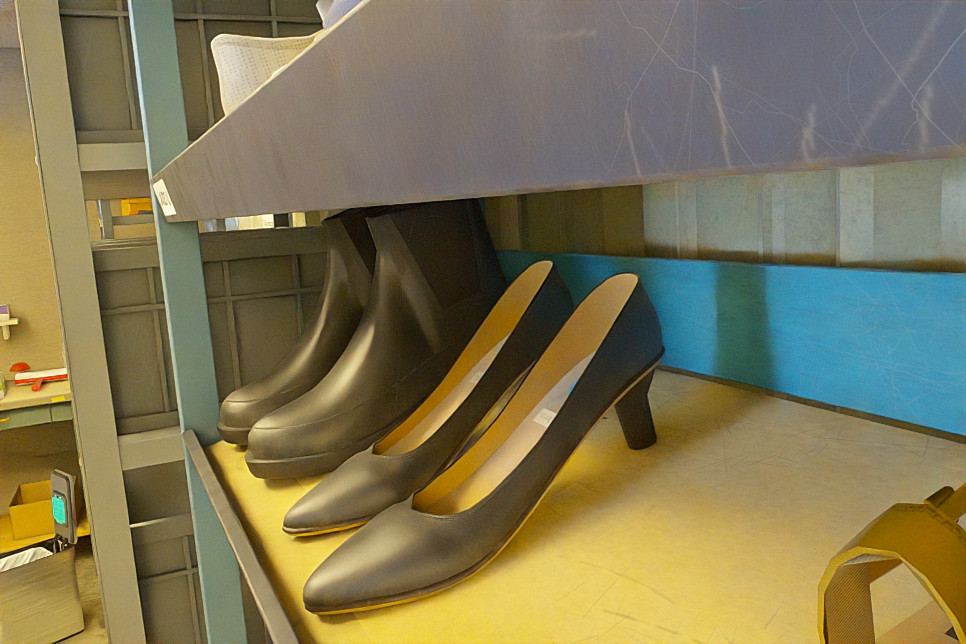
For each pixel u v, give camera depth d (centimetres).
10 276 389.3
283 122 25.9
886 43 7.1
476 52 13.4
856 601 28.5
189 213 58.9
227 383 96.3
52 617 305.7
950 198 49.7
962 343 42.1
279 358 98.8
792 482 44.2
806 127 8.2
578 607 39.6
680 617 36.7
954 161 49.2
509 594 42.4
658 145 10.3
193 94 91.2
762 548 39.6
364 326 70.4
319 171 24.4
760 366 55.4
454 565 44.5
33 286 394.1
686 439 52.8
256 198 34.7
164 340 92.6
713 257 69.5
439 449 57.6
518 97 12.8
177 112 78.5
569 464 54.5
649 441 53.3
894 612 33.0
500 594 42.6
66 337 82.8
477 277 71.1
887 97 7.3
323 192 25.0
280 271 97.7
